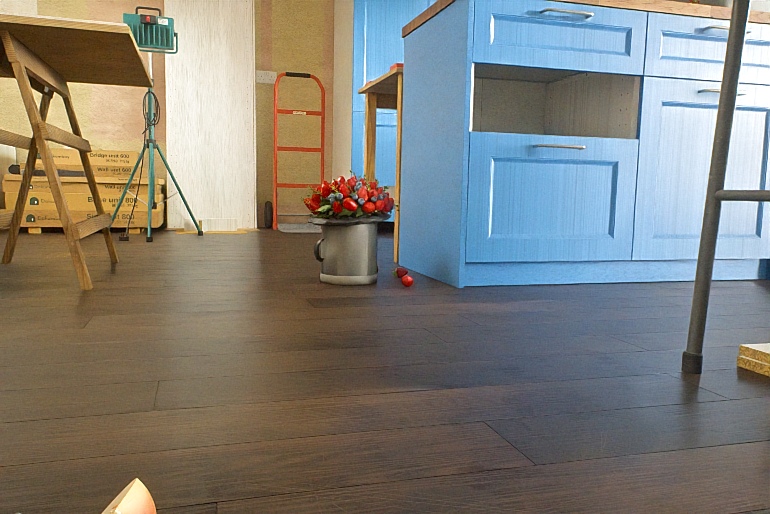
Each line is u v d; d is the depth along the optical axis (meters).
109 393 0.904
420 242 2.264
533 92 2.561
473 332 1.341
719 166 1.044
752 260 2.287
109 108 4.360
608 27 1.994
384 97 3.060
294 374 1.012
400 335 1.299
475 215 1.929
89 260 2.460
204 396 0.898
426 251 2.205
